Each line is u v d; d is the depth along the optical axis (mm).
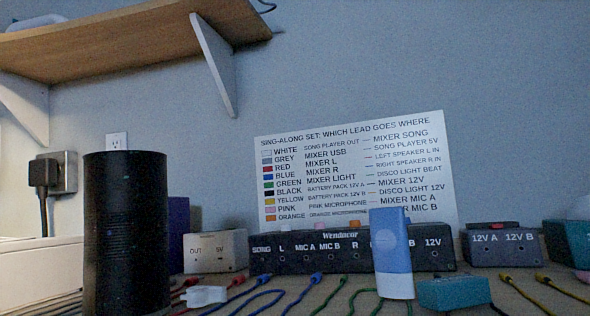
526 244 622
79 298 648
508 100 806
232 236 788
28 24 1121
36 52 981
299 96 946
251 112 981
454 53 847
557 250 645
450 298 388
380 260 466
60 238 876
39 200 1159
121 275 440
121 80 1117
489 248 636
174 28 899
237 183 972
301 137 875
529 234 622
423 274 611
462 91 834
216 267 790
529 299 425
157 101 1072
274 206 874
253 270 713
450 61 848
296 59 959
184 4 805
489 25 833
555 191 765
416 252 631
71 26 873
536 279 533
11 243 777
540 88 791
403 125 809
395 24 893
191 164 1018
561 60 787
